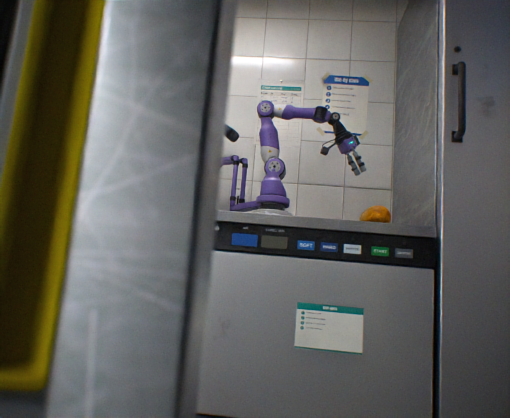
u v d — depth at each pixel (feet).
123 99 0.502
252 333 5.305
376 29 8.389
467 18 5.767
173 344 0.449
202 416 5.253
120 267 0.468
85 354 0.455
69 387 0.450
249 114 8.314
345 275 5.328
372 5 8.483
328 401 5.095
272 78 8.401
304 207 7.909
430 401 5.000
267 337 5.281
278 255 5.514
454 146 5.487
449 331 5.113
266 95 8.345
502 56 5.635
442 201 5.383
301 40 8.486
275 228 5.518
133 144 0.491
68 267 0.473
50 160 0.736
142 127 0.494
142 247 0.469
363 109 8.130
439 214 5.412
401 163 7.283
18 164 0.676
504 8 5.747
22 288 0.696
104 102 0.503
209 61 0.501
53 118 0.746
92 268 0.470
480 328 5.089
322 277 5.348
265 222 5.515
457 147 5.481
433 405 5.182
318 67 8.357
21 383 0.634
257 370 5.225
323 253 5.411
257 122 8.266
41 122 0.737
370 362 5.129
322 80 8.304
